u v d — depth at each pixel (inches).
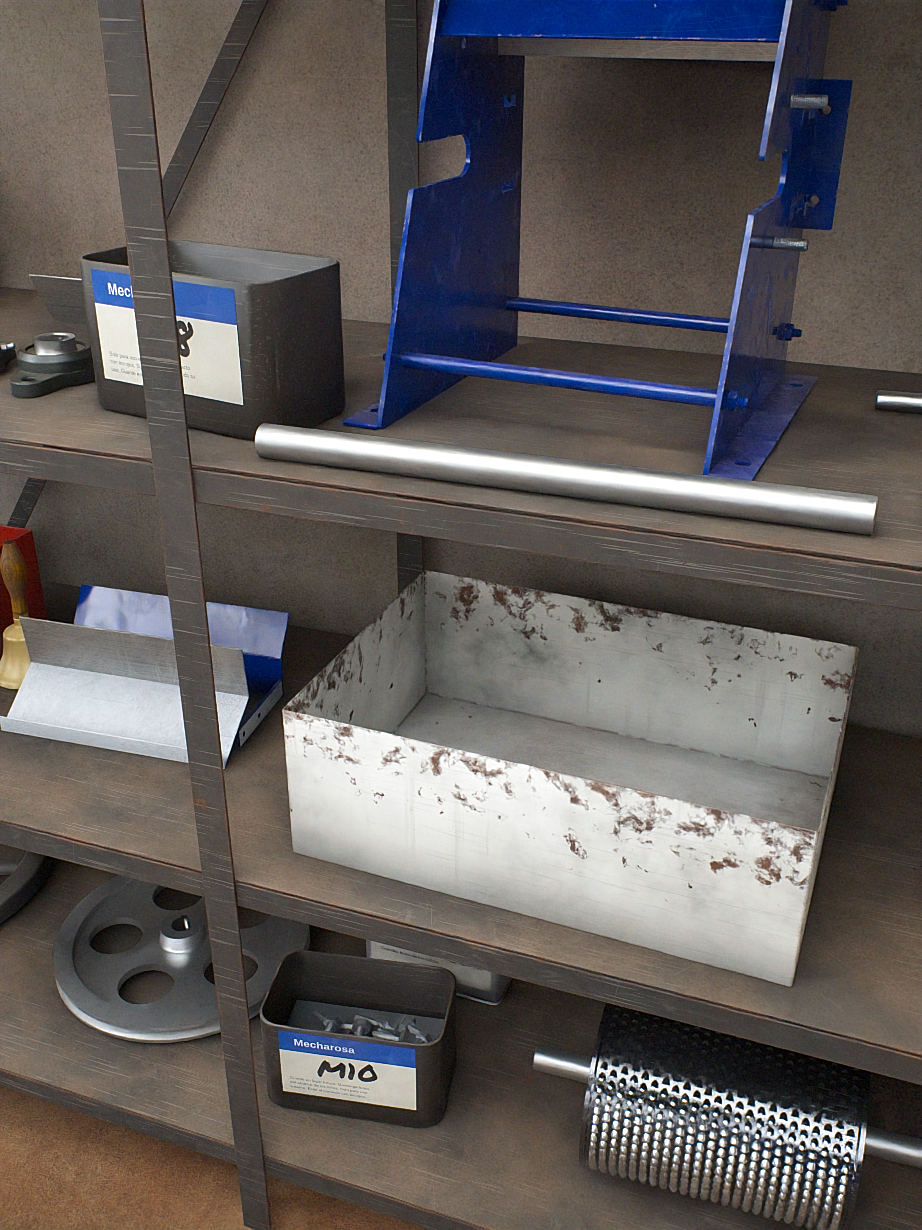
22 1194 50.64
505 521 31.23
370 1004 51.20
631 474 30.79
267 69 46.97
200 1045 51.88
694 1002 36.12
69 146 51.36
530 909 38.94
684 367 43.24
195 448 35.01
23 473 36.09
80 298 47.13
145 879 42.25
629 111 43.13
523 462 31.59
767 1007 35.64
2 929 58.26
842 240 42.58
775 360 39.87
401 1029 49.82
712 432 32.78
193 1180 51.30
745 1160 41.61
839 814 44.19
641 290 45.75
